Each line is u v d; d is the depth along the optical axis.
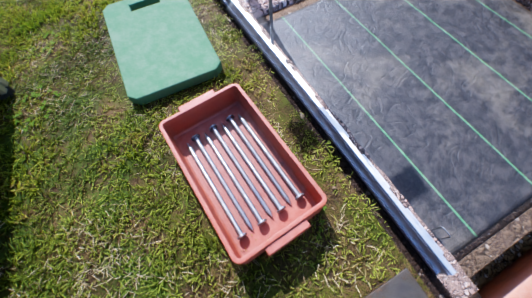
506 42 0.974
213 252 0.502
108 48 0.744
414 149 0.798
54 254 0.509
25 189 0.566
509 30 0.999
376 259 0.487
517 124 0.824
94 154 0.602
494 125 0.825
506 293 0.726
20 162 0.591
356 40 1.002
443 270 0.487
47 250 0.509
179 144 0.597
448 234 0.639
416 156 0.788
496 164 0.768
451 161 0.777
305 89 0.659
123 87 0.685
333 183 0.553
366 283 0.471
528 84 0.889
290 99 0.738
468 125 0.827
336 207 0.531
